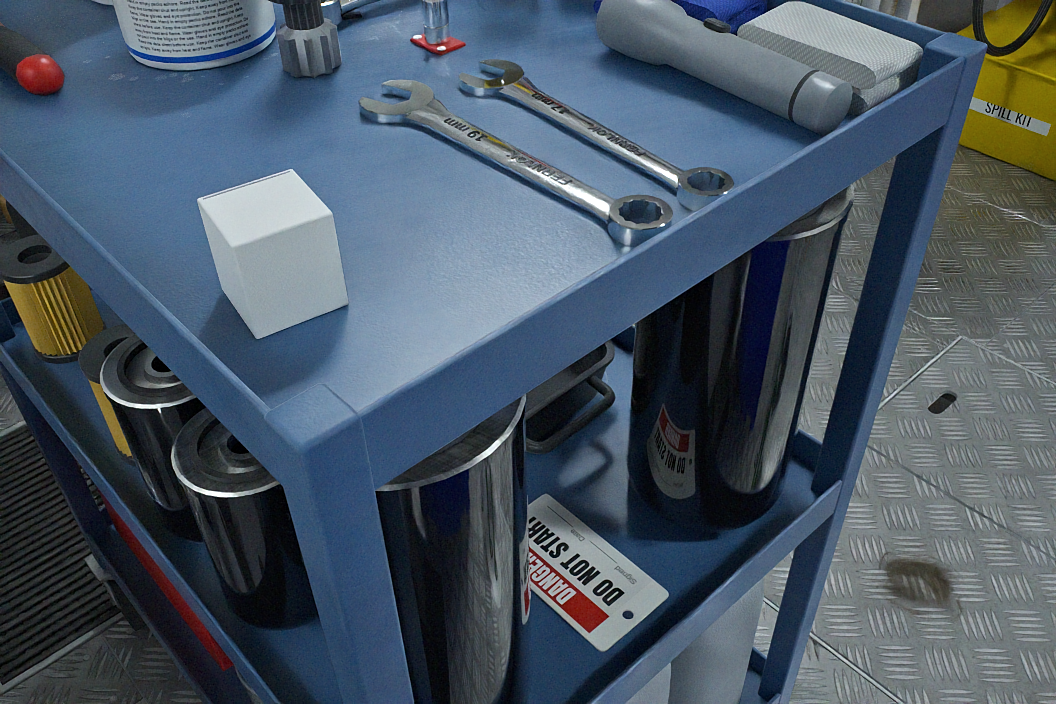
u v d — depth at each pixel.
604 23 0.637
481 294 0.463
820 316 0.676
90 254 0.458
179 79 0.646
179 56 0.645
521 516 0.545
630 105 0.602
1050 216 2.056
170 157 0.569
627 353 0.988
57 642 1.360
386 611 0.435
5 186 0.541
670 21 0.612
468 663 0.573
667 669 0.855
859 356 0.736
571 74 0.636
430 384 0.379
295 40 0.626
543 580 0.782
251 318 0.434
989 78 2.152
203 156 0.568
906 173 0.634
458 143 0.567
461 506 0.483
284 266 0.428
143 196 0.537
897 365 1.722
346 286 0.471
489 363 0.399
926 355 1.740
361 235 0.503
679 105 0.600
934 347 1.755
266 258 0.420
